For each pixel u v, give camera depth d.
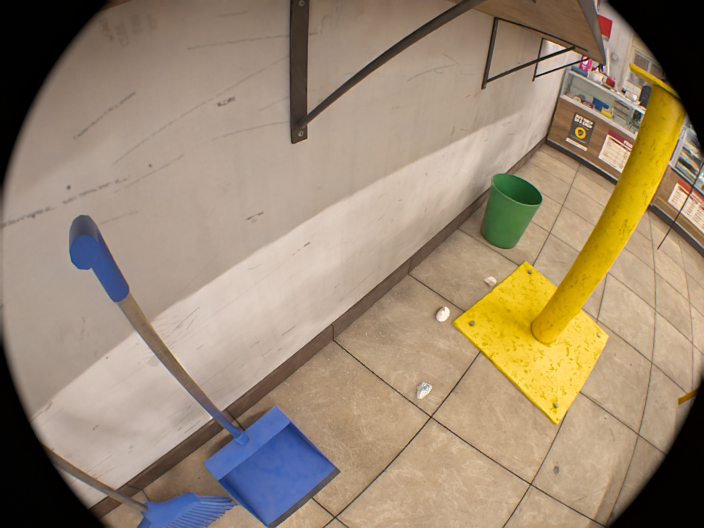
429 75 0.661
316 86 0.458
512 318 1.101
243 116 0.395
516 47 0.953
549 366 0.957
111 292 0.258
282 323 0.762
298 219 0.610
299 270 0.702
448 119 0.850
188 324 0.517
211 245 0.477
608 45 3.012
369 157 0.673
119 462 0.494
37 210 0.218
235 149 0.417
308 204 0.609
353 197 0.711
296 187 0.559
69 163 0.232
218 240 0.483
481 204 1.601
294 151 0.507
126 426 0.481
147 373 0.481
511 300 1.161
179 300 0.475
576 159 2.318
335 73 0.468
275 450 0.758
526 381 0.920
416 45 0.564
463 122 0.938
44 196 0.220
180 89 0.300
